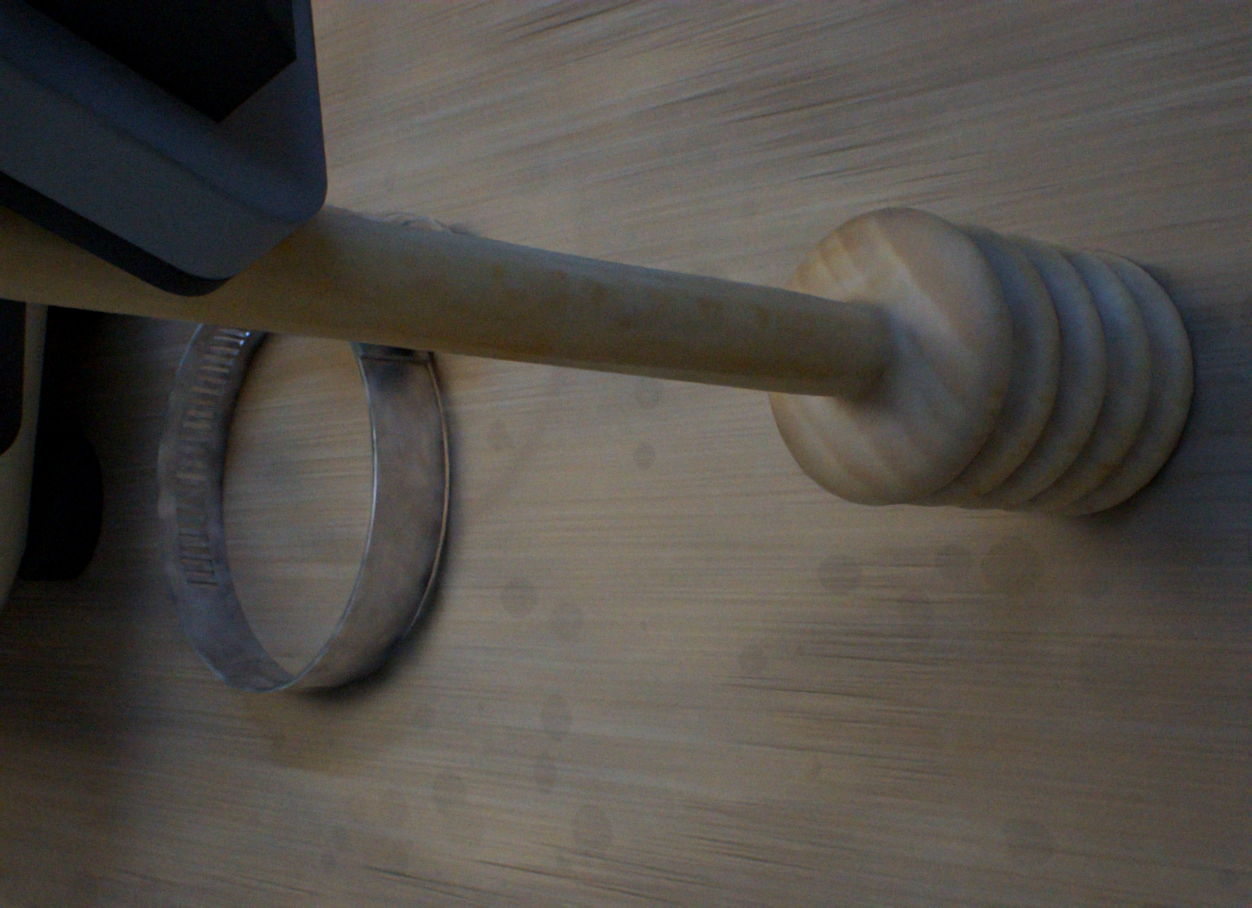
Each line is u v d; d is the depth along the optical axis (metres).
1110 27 0.143
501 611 0.194
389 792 0.207
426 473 0.200
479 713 0.196
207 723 0.237
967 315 0.120
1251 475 0.133
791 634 0.164
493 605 0.195
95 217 0.079
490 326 0.101
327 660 0.203
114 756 0.255
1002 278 0.125
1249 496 0.133
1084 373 0.127
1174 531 0.137
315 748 0.219
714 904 0.170
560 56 0.192
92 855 0.258
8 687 0.280
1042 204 0.147
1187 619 0.136
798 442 0.130
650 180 0.181
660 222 0.179
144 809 0.248
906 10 0.158
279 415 0.228
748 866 0.167
